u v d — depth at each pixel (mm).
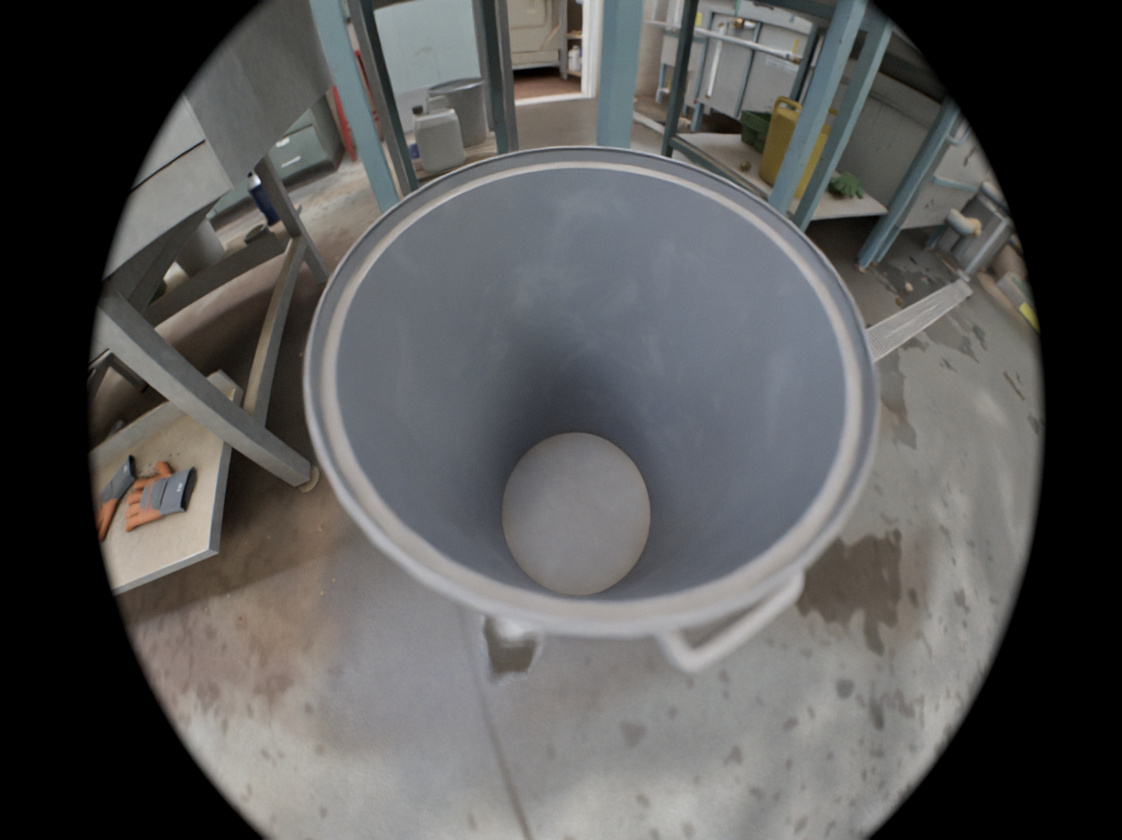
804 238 233
